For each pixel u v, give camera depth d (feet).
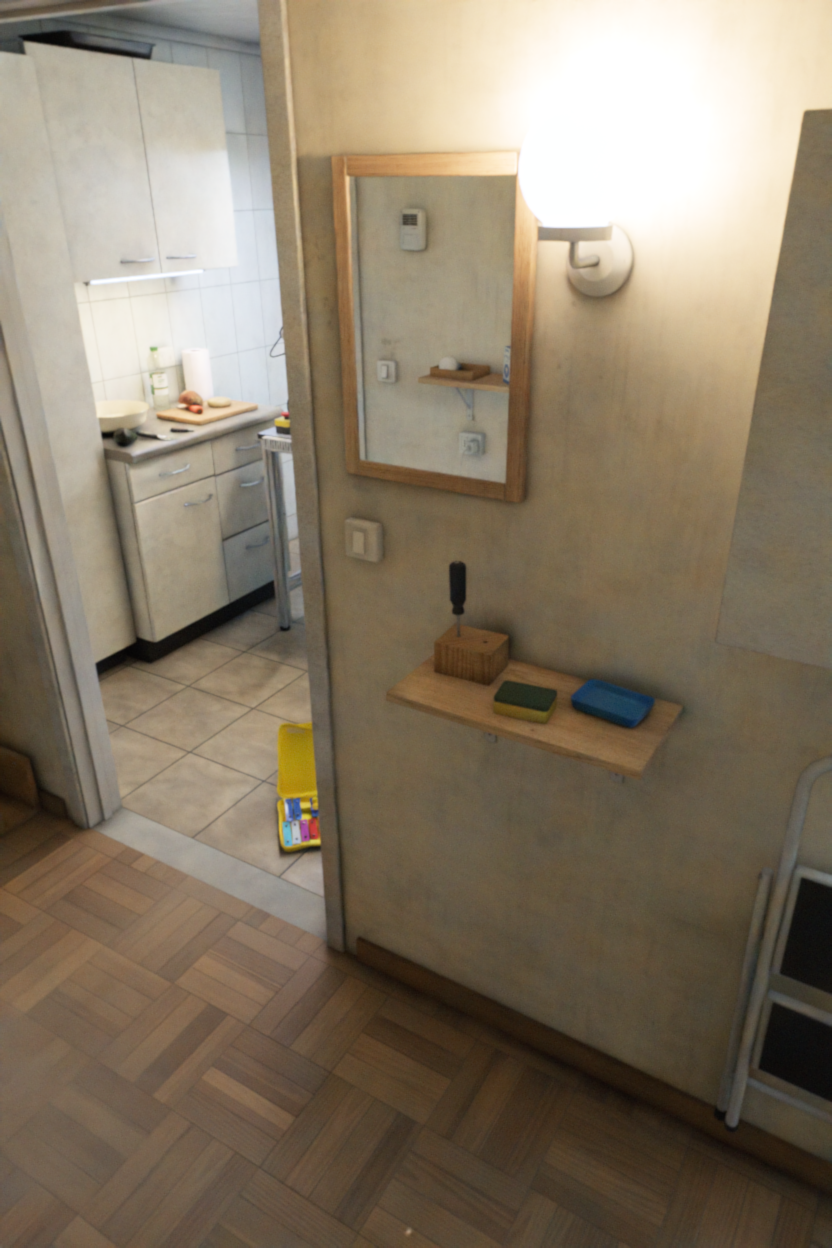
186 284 12.801
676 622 4.765
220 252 11.817
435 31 4.246
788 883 4.734
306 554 5.918
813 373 3.214
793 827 4.581
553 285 4.411
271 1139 6.038
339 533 5.754
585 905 5.893
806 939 4.776
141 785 9.588
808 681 4.517
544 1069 6.487
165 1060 6.583
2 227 6.804
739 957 5.406
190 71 10.795
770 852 5.014
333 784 6.702
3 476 7.336
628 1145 5.992
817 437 3.288
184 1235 5.512
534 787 5.728
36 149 9.212
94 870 8.401
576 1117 6.162
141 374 12.466
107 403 11.726
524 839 5.949
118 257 10.479
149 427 11.669
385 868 6.816
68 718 8.390
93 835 8.852
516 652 5.388
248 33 12.056
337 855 7.004
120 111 10.097
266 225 13.918
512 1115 6.175
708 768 5.010
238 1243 5.467
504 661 5.283
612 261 4.159
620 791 5.386
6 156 8.963
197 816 9.100
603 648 5.061
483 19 4.116
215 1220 5.585
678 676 4.883
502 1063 6.532
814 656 3.608
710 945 5.485
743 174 3.814
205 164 11.287
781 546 3.506
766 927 4.906
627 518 4.680
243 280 13.750
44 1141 6.055
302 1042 6.702
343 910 7.299
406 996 7.067
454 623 5.549
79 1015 6.947
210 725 10.635
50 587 7.884
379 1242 5.461
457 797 6.123
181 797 9.386
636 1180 5.784
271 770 9.806
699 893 5.376
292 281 5.145
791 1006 5.008
